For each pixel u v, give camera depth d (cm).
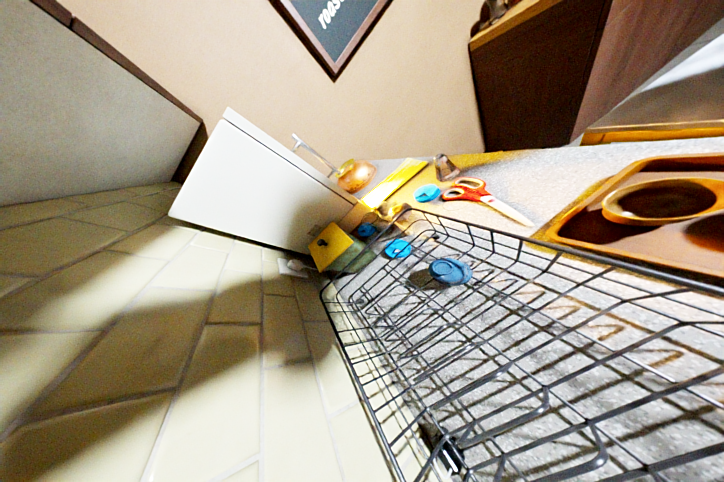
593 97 69.9
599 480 13.3
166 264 25.9
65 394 11.5
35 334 13.2
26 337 12.8
